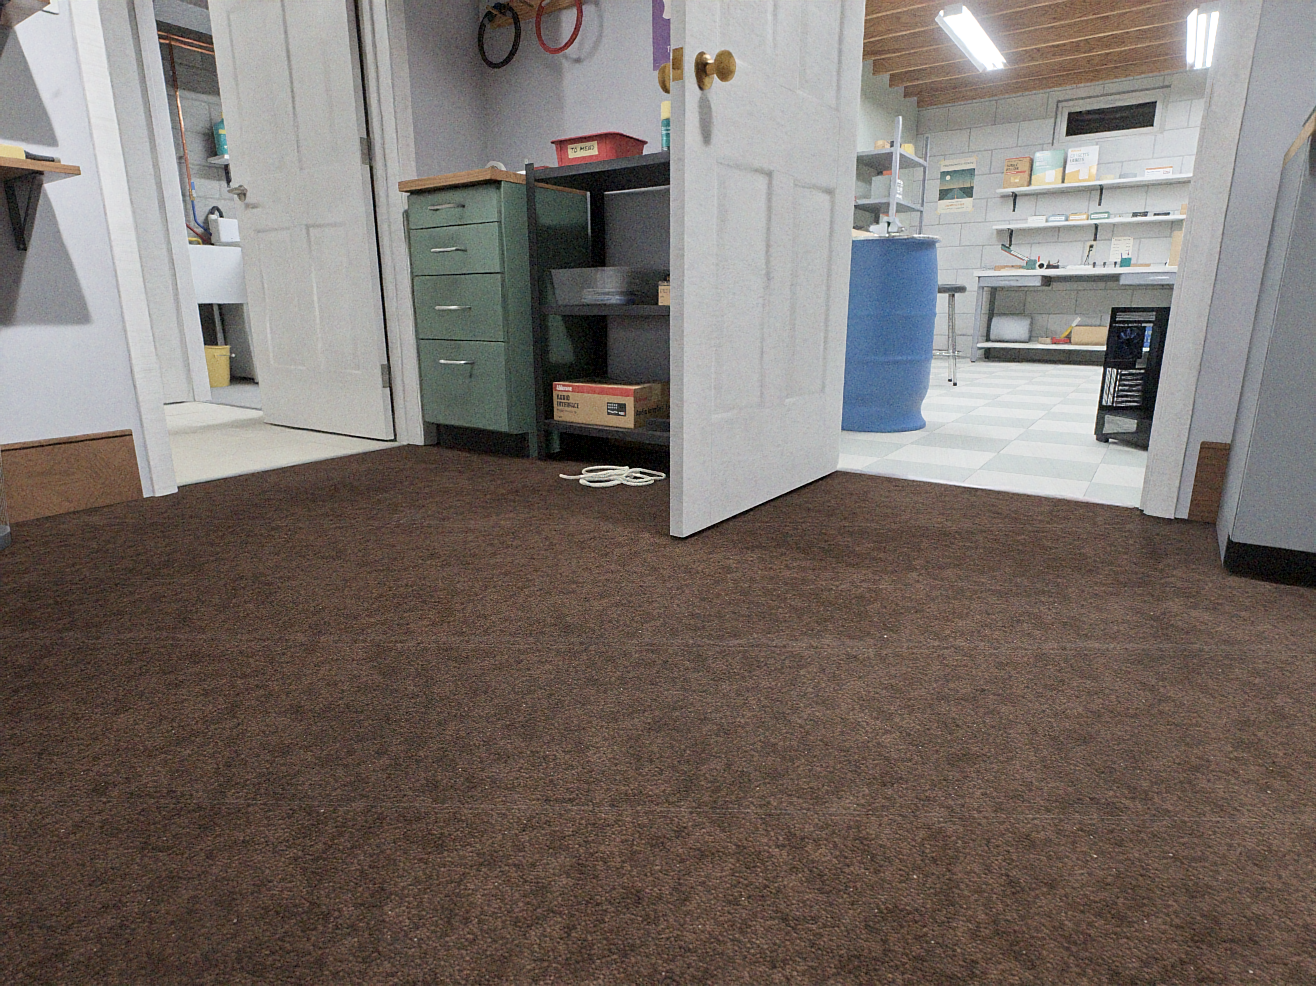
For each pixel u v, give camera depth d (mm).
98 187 1818
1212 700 955
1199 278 1643
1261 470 1316
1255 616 1210
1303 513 1294
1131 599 1281
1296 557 1367
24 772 817
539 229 2380
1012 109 6388
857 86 1969
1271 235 1519
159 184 3721
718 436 1650
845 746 859
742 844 704
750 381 1735
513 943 596
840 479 2163
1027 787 785
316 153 2647
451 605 1267
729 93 1497
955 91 6557
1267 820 734
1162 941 596
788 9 1634
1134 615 1216
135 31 3554
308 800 769
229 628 1180
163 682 1012
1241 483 1352
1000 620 1199
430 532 1674
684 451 1548
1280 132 1531
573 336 2583
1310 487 1282
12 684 1008
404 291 2597
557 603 1274
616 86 2410
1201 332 1658
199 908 632
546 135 2611
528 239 2290
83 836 718
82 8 1734
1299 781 793
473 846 703
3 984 562
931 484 2099
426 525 1728
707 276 1525
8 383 1726
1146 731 887
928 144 5865
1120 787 785
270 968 574
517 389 2394
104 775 812
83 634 1161
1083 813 745
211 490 2063
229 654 1092
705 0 1390
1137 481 2126
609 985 559
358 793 780
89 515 1821
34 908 633
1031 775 805
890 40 5298
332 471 2293
